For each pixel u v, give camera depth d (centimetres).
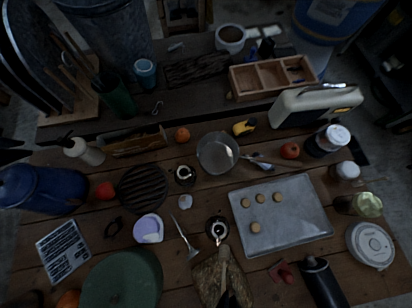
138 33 59.0
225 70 76.1
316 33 107.1
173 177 59.0
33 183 41.4
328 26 100.6
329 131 51.3
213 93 74.5
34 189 41.0
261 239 51.7
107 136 55.3
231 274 42.8
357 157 139.1
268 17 197.3
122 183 56.8
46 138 68.2
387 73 139.7
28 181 40.8
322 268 42.6
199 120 80.4
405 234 118.9
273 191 56.5
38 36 56.1
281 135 63.9
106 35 54.0
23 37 49.8
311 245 51.3
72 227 53.1
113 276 41.9
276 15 198.2
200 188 57.6
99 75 57.7
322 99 50.7
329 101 50.6
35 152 62.9
